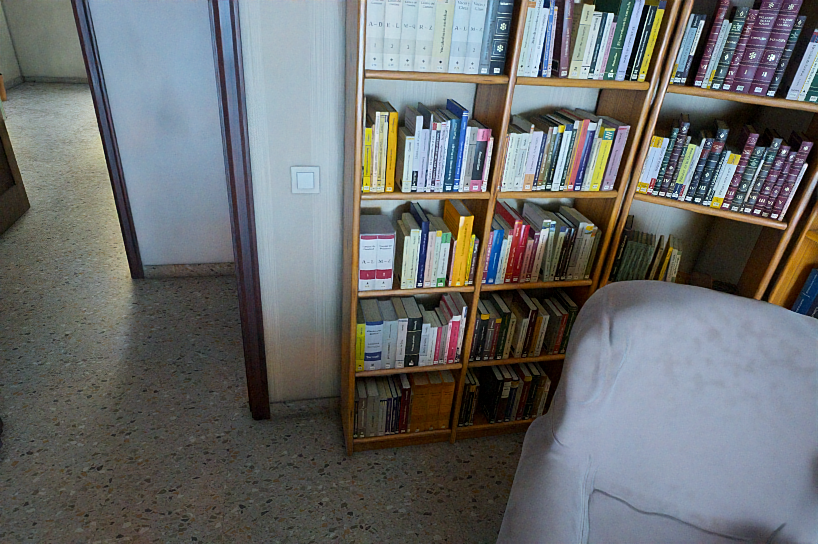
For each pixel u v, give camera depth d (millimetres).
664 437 1309
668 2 1438
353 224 1547
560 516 1197
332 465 1997
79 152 4934
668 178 1641
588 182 1660
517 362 1982
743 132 1596
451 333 1855
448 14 1322
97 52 2453
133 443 2019
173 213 2928
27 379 2278
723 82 1479
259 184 1687
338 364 2131
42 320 2649
